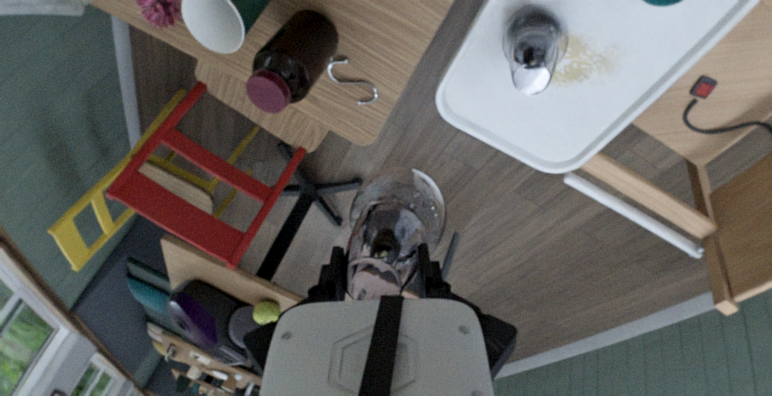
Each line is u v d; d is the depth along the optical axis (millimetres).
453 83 591
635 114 525
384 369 159
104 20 1483
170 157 2034
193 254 1370
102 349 3159
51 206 1712
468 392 156
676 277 1847
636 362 2073
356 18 553
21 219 1534
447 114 621
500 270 2225
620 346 2230
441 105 611
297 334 186
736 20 395
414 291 1809
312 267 2871
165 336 2638
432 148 1697
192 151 1084
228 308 1521
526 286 2270
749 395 1435
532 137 621
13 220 1484
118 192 953
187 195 1678
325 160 1954
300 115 1138
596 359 2353
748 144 1243
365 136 718
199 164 1085
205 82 1145
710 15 414
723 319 1715
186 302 1441
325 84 656
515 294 2366
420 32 542
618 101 533
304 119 1145
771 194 580
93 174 1950
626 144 1408
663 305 2038
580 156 613
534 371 2834
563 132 598
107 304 2737
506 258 2127
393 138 1718
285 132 1209
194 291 1473
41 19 1170
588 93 539
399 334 183
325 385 160
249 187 1127
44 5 403
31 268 1743
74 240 1517
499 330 212
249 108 1176
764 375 1414
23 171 1428
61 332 2511
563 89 546
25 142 1370
